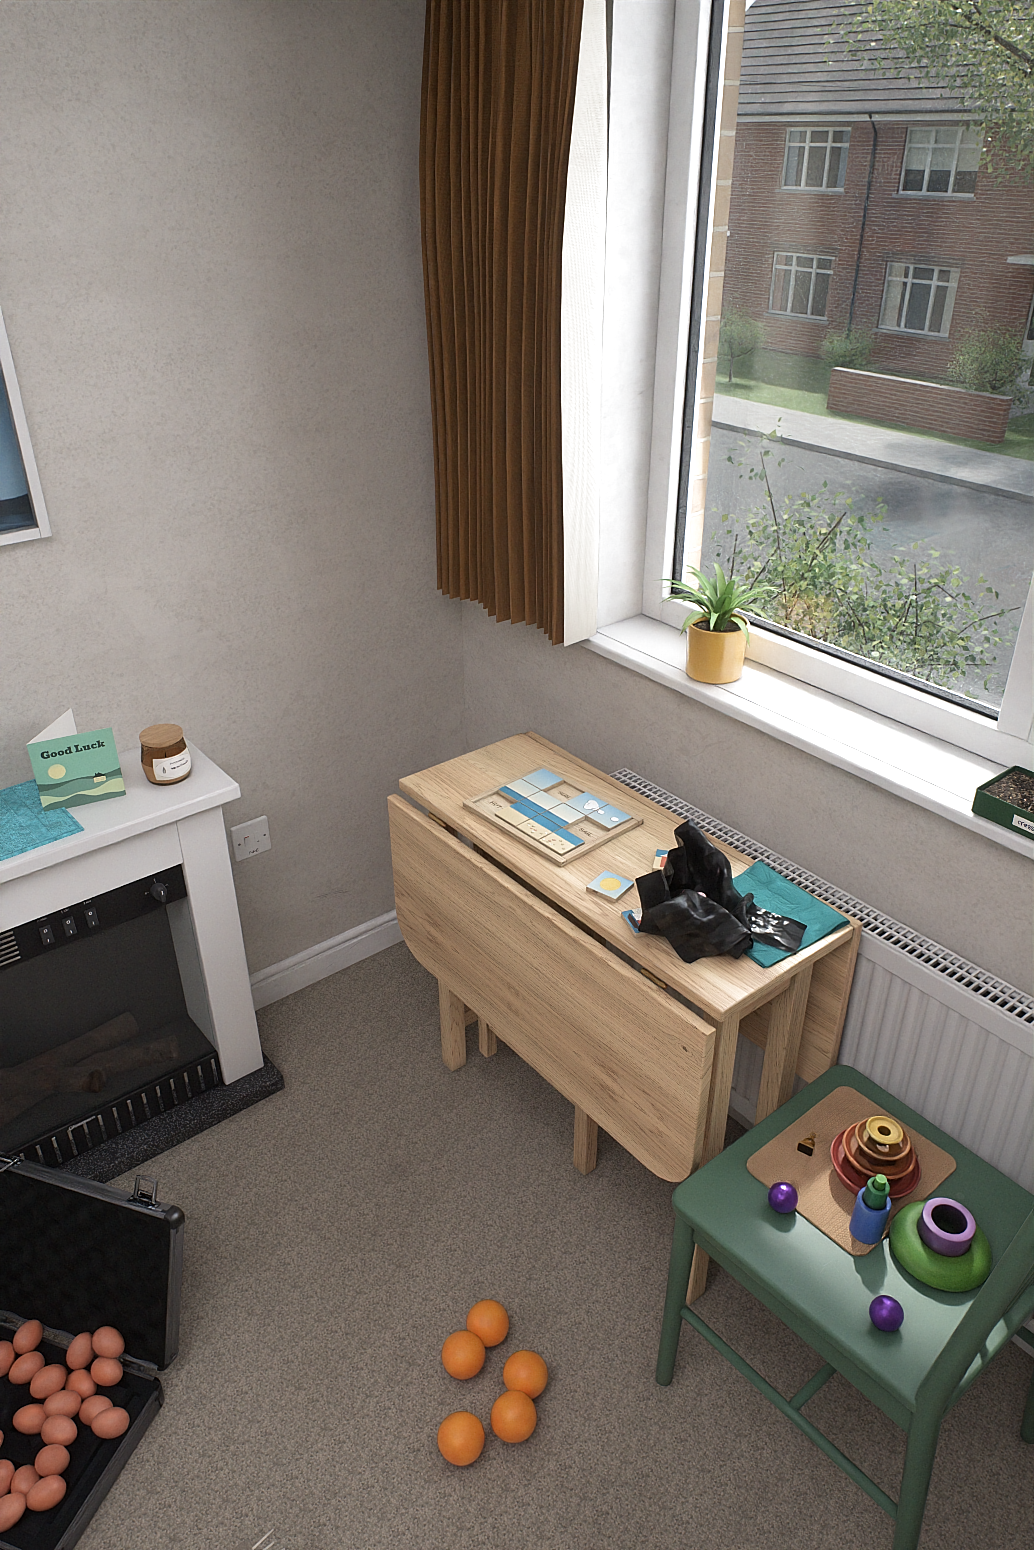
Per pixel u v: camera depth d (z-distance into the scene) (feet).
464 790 6.720
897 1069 5.867
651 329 6.488
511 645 7.975
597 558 6.734
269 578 7.201
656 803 6.613
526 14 5.549
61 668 6.558
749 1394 5.944
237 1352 6.154
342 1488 5.536
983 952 5.568
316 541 7.314
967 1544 5.311
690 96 5.812
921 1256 4.861
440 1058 8.103
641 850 6.156
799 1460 5.648
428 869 6.702
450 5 5.921
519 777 6.784
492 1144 7.414
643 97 5.820
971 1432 5.768
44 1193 5.950
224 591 7.034
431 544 7.921
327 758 8.086
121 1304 5.914
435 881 6.679
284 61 6.014
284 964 8.567
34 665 6.448
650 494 6.982
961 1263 4.827
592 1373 6.046
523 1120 7.594
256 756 7.684
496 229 6.033
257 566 7.112
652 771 7.173
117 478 6.327
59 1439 5.513
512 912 6.061
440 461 7.145
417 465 7.582
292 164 6.257
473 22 5.797
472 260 6.445
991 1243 5.045
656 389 6.658
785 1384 5.991
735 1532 5.359
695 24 5.651
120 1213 5.828
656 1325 6.288
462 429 6.968
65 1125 7.018
